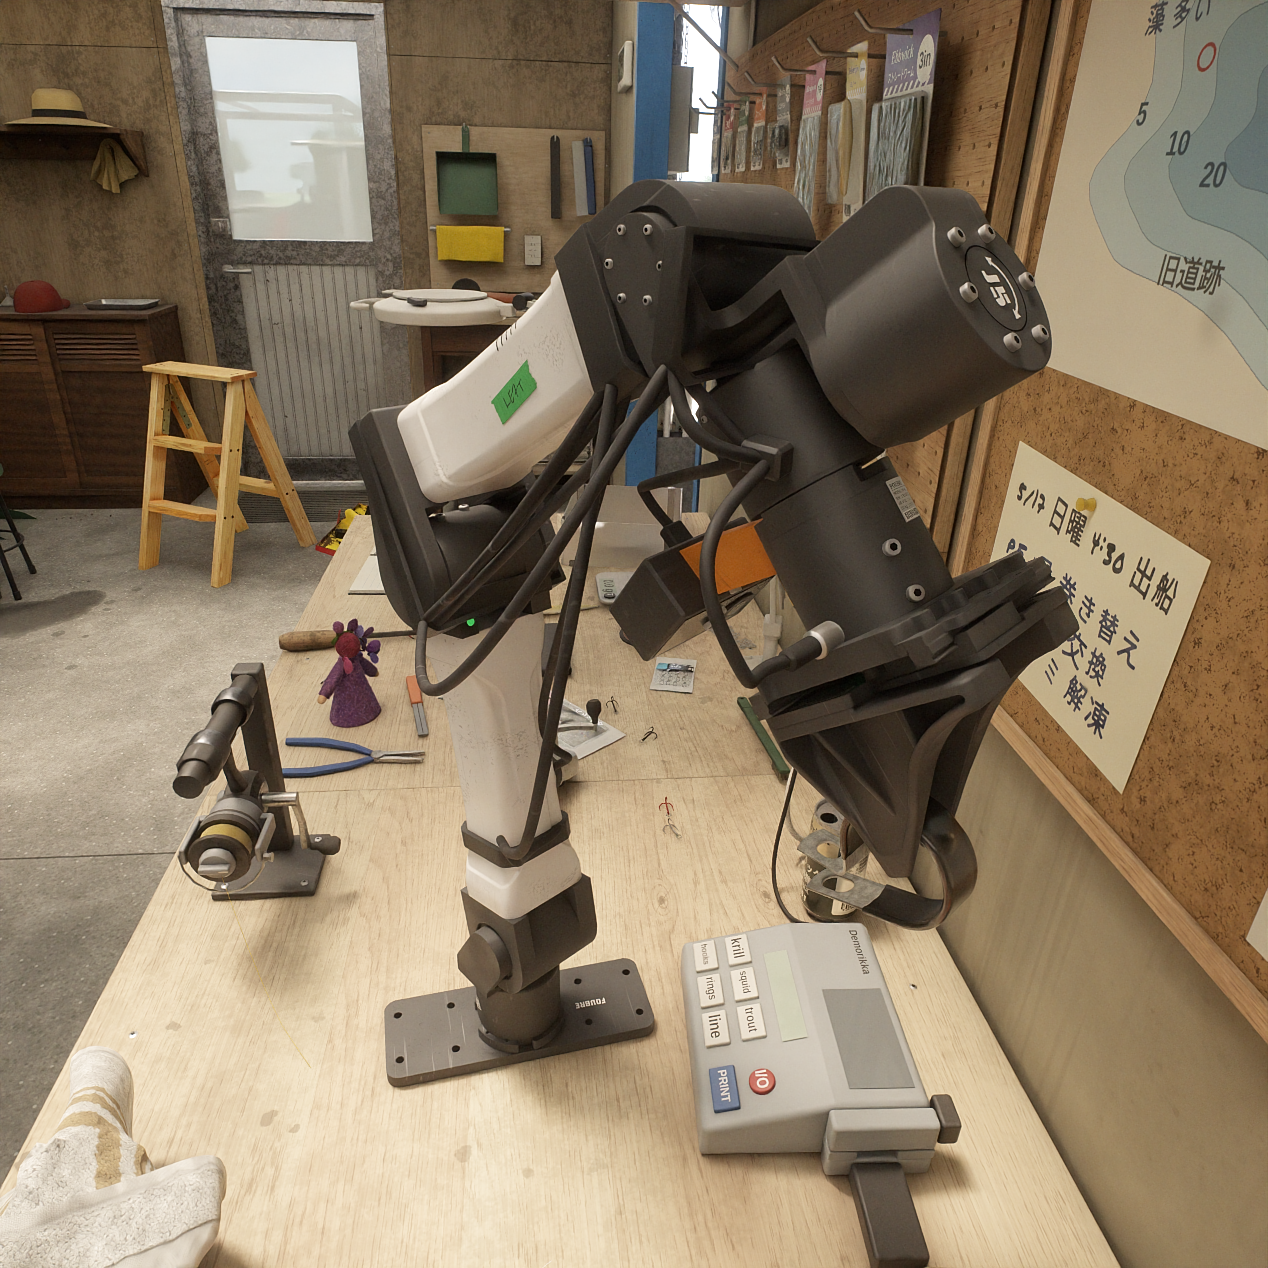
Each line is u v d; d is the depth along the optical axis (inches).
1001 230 25.27
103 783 84.15
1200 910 17.84
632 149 117.76
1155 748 19.11
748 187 13.19
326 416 166.60
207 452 122.62
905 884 32.71
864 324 10.83
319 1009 26.98
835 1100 22.47
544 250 155.03
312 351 161.39
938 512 28.96
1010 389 24.70
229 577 127.36
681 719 42.66
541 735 21.40
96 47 135.85
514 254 154.82
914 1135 21.96
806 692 13.98
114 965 64.52
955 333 10.07
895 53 28.23
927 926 14.43
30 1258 15.74
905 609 12.22
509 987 23.44
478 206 147.99
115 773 85.64
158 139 142.15
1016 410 24.42
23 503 153.15
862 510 12.26
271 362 161.48
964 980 29.23
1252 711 16.44
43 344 141.91
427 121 145.05
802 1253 21.01
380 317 40.47
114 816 79.81
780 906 31.29
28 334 152.41
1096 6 20.36
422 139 145.66
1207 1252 18.39
